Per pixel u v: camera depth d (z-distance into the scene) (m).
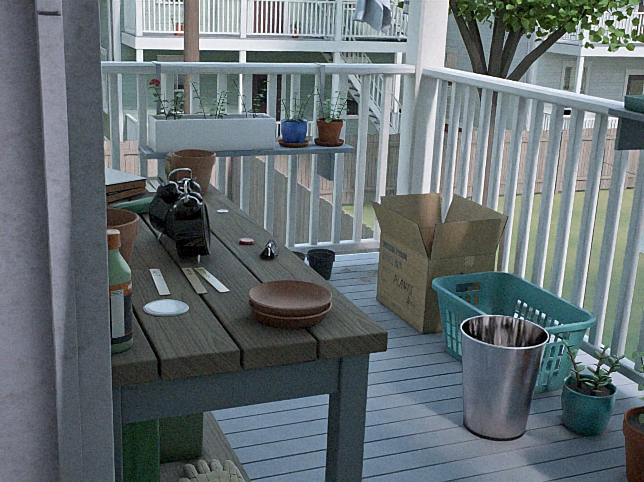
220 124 3.477
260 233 1.720
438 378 2.971
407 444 2.530
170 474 1.924
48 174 0.646
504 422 2.546
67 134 0.643
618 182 2.847
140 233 1.684
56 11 0.612
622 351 2.915
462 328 2.608
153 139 3.431
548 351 2.816
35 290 0.699
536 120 3.232
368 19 4.962
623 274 2.848
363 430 1.310
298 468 2.379
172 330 1.224
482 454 2.494
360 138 3.980
